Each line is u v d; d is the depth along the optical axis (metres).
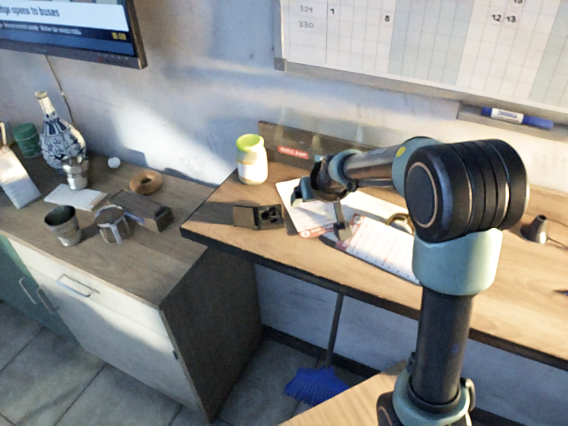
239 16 0.880
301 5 0.789
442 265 0.264
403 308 0.691
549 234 0.804
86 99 1.298
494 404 1.353
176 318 1.045
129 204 1.144
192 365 1.201
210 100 1.069
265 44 0.896
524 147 0.783
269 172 0.982
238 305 1.399
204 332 1.216
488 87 0.730
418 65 0.763
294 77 0.917
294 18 0.812
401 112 0.856
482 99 0.745
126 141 1.342
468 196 0.233
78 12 0.898
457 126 0.820
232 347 1.455
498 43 0.676
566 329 0.638
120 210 1.004
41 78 1.337
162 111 1.176
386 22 0.739
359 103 0.887
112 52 0.932
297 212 0.866
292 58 0.871
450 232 0.244
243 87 0.997
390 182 0.370
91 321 1.322
